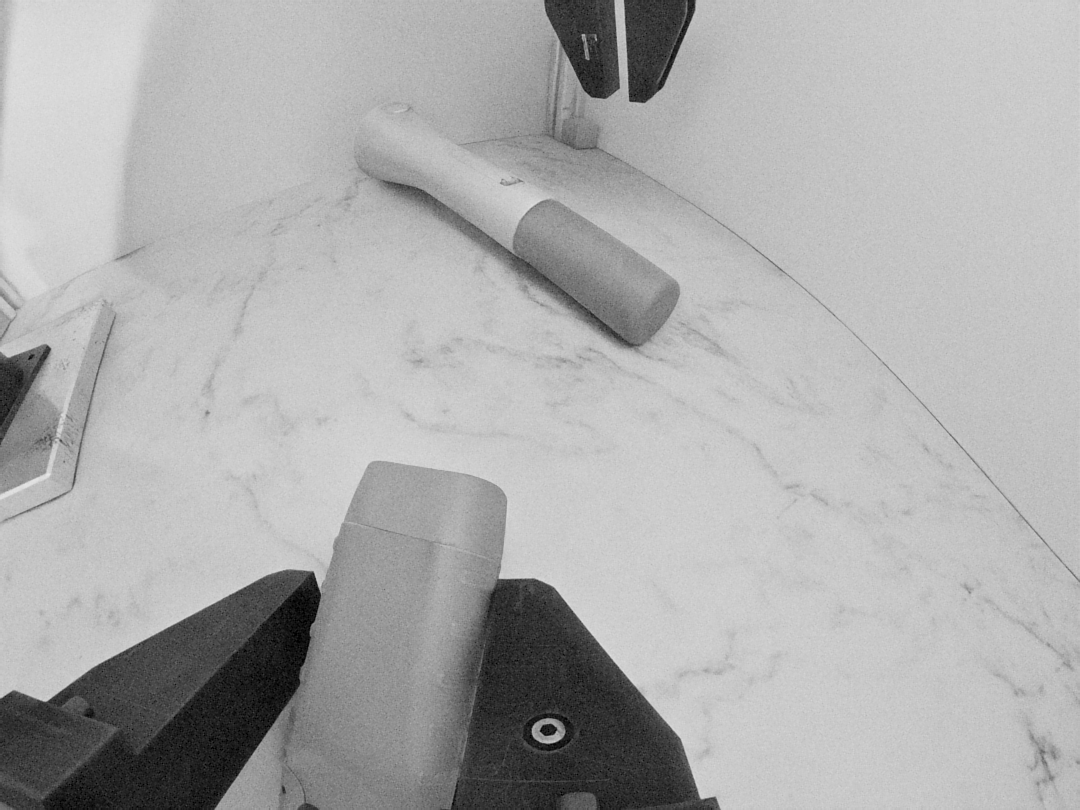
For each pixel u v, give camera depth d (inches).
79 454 5.37
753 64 8.04
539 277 9.12
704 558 5.45
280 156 11.20
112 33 5.76
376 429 6.46
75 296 8.45
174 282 8.80
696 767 3.62
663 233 10.92
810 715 3.91
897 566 5.22
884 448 6.80
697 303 9.02
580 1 6.43
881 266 7.66
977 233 5.33
